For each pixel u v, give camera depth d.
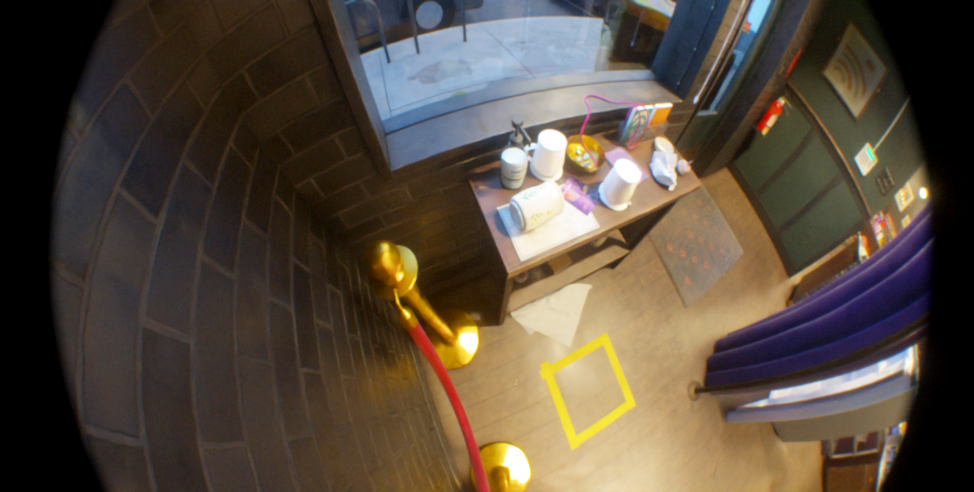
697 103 0.871
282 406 0.271
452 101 0.732
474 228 1.047
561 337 1.324
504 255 0.634
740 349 0.949
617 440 1.089
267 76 0.292
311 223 0.569
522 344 1.313
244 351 0.237
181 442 0.084
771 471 0.783
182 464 0.072
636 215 0.686
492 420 1.158
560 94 0.756
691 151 1.656
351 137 0.497
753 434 0.960
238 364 0.217
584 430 1.124
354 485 0.340
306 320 0.429
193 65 0.156
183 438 0.089
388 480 0.462
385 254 0.445
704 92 0.813
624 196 0.639
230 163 0.277
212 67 0.204
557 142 0.645
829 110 0.596
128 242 0.075
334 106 0.419
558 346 1.306
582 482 1.009
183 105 0.153
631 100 0.770
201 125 0.199
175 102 0.135
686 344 1.276
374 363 0.699
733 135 1.356
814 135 0.831
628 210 0.692
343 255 0.738
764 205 1.583
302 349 0.383
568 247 0.646
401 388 0.842
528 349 1.303
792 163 1.149
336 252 0.689
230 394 0.183
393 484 0.472
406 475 0.558
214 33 0.165
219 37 0.178
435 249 1.055
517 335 1.333
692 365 1.221
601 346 1.300
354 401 0.496
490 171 0.741
